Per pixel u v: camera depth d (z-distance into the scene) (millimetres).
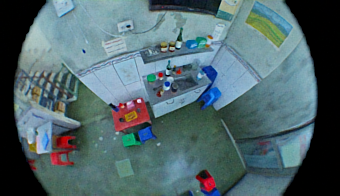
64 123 1126
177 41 793
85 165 1142
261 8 394
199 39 855
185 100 1557
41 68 1086
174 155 1458
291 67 386
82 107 1731
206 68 1463
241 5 594
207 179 1057
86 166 1138
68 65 538
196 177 1237
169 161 1401
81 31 410
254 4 437
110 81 991
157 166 1344
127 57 830
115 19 481
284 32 300
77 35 412
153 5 438
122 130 1328
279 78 579
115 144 1458
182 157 1445
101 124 1607
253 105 1052
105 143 1438
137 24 594
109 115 1721
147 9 514
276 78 620
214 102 1784
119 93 1269
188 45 888
